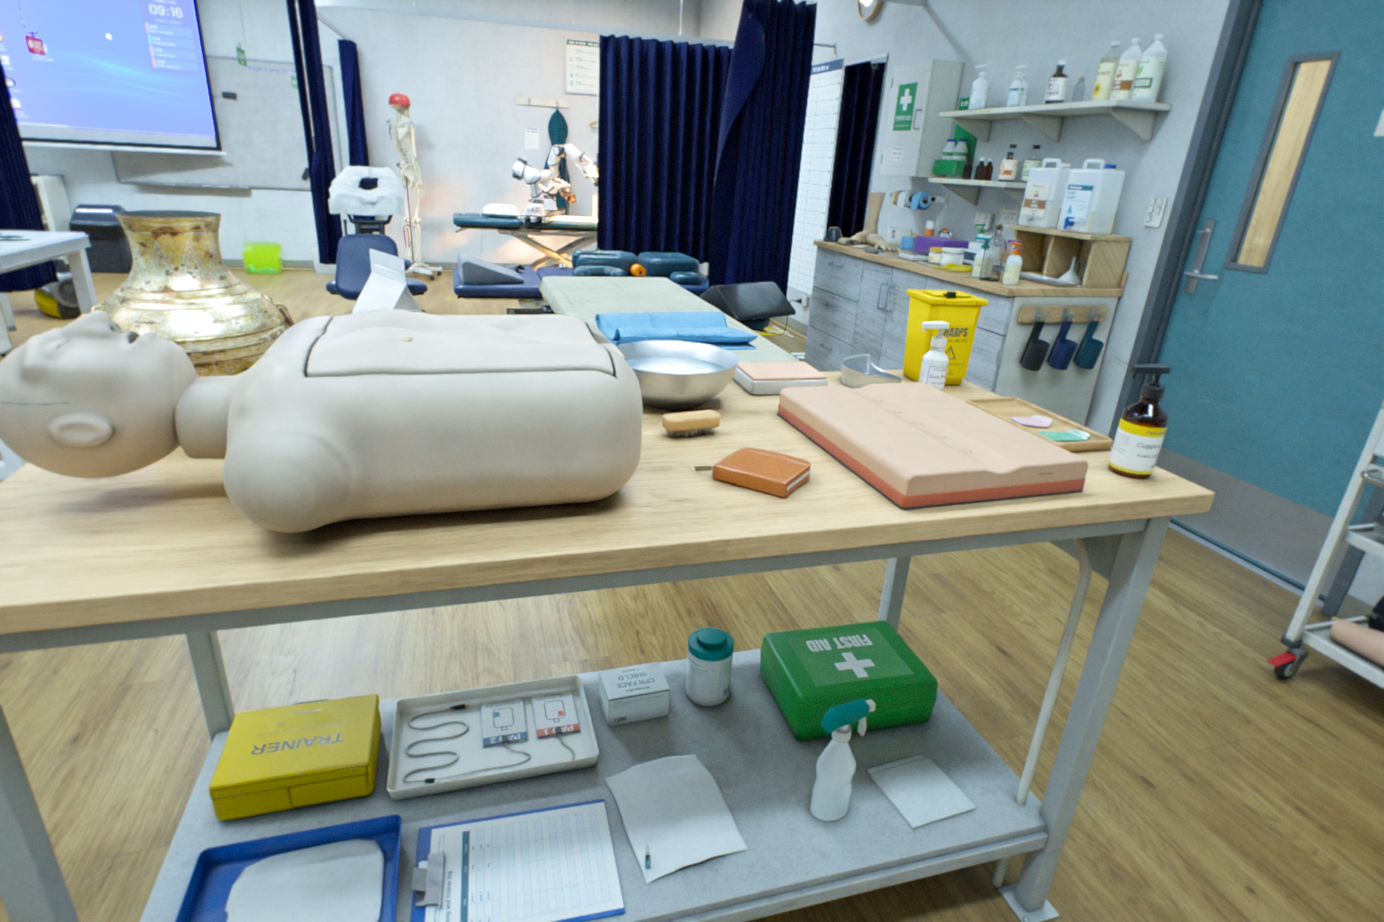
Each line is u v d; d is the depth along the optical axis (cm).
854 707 128.2
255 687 191.2
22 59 656.2
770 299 425.8
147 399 80.8
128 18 677.9
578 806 133.9
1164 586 264.2
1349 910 147.7
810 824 133.3
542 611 229.6
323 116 540.1
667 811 133.2
